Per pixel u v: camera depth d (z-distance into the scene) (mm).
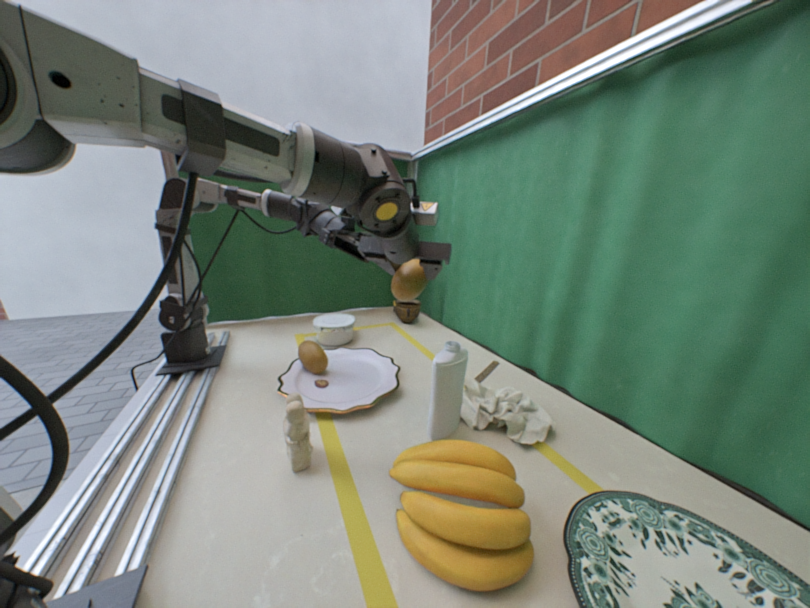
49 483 138
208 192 538
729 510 355
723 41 362
